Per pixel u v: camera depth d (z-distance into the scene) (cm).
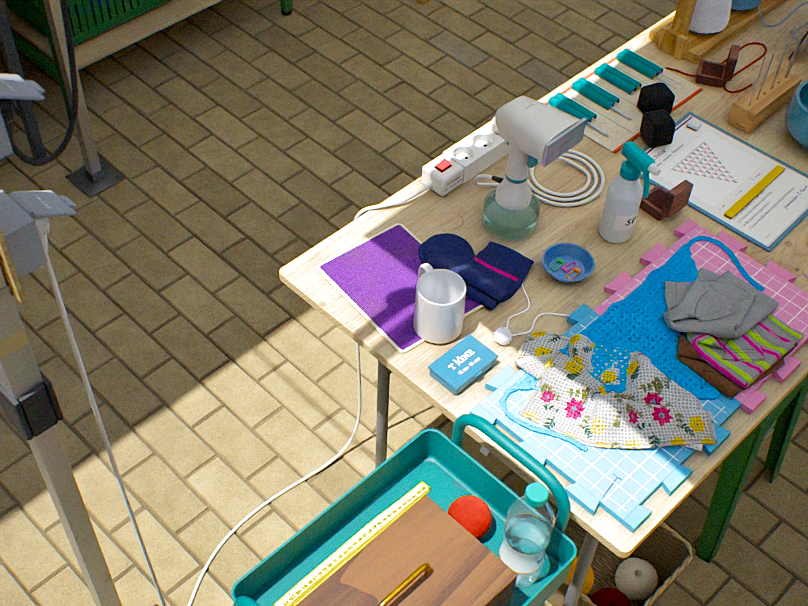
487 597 141.0
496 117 178.1
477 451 252.3
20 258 117.3
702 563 235.2
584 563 191.6
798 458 253.6
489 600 140.7
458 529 147.3
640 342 175.3
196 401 259.2
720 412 167.4
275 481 245.4
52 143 317.7
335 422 256.4
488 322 179.4
